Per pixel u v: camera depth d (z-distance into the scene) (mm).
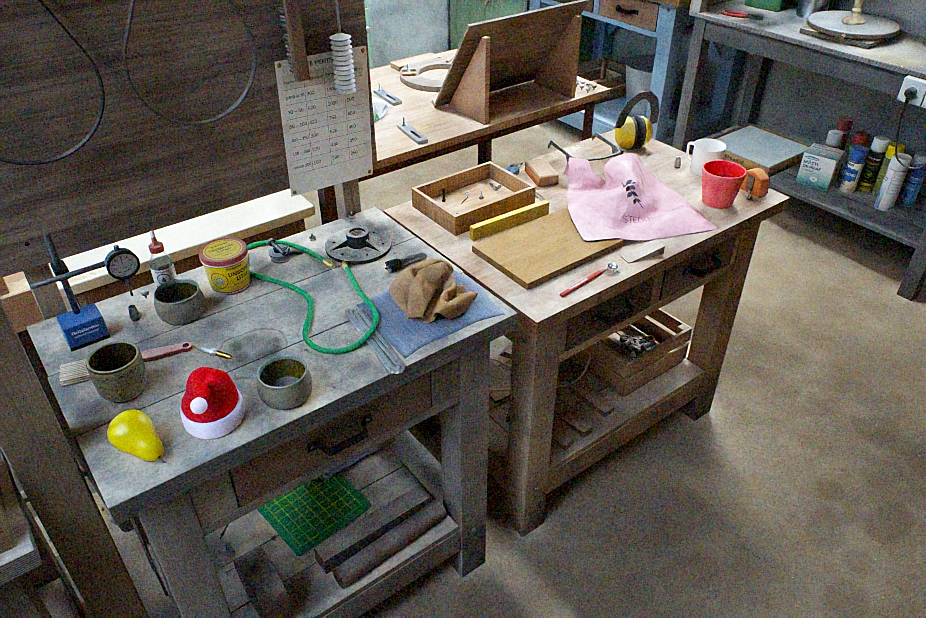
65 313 1386
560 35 2232
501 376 2241
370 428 1430
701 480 2212
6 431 1072
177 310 1412
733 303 2159
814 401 2484
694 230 1818
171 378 1317
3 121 1227
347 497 1885
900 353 2684
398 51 4676
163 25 1306
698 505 2138
